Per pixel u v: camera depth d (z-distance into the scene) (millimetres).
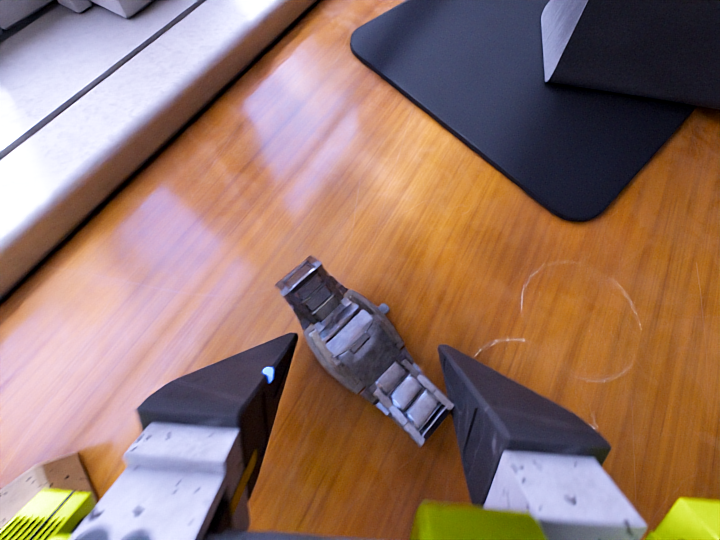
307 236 152
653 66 174
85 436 118
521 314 142
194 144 170
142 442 63
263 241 150
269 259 147
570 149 174
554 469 64
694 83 176
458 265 149
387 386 109
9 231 127
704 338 141
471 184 167
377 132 178
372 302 141
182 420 68
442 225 157
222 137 172
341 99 186
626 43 169
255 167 166
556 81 186
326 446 120
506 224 159
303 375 129
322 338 116
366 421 123
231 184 161
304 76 192
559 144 175
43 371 126
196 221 153
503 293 145
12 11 164
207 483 60
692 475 121
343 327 117
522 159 170
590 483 61
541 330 139
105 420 120
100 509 54
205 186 160
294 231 153
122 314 135
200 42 171
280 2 190
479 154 173
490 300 144
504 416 74
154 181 160
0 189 133
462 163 172
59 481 103
